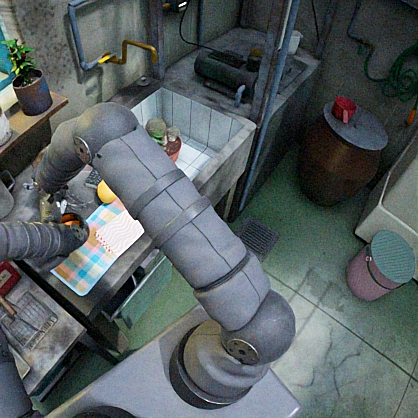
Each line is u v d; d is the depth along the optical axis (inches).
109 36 39.56
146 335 64.28
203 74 50.37
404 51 41.06
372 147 53.48
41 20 29.42
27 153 42.15
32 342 33.34
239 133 44.33
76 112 45.09
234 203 67.26
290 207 76.10
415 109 49.01
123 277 36.23
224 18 58.29
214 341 19.20
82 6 32.22
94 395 22.98
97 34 37.63
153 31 43.36
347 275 67.20
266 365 19.70
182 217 15.32
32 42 30.76
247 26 62.98
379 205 59.75
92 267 35.81
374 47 47.19
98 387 23.23
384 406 55.34
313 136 62.01
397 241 56.88
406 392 56.00
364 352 60.65
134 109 47.84
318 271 68.86
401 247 56.29
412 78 46.72
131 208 16.13
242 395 21.46
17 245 21.50
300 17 54.13
